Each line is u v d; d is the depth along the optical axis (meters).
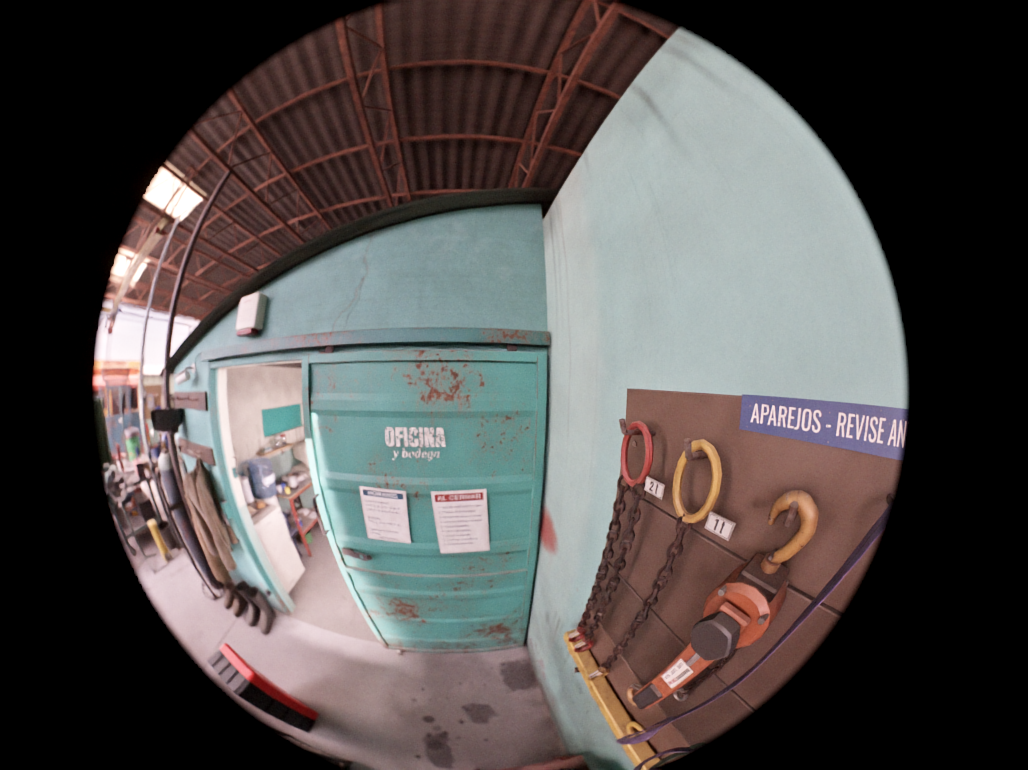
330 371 0.787
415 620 0.883
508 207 0.905
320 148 1.098
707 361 0.265
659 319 0.364
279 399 1.948
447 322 0.893
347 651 0.690
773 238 0.103
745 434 0.180
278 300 0.732
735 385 0.215
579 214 0.601
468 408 0.883
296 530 1.480
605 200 0.454
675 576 0.237
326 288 0.785
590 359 0.633
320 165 1.375
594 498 0.583
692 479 0.262
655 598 0.222
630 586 0.339
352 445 0.817
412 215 0.805
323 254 0.765
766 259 0.127
